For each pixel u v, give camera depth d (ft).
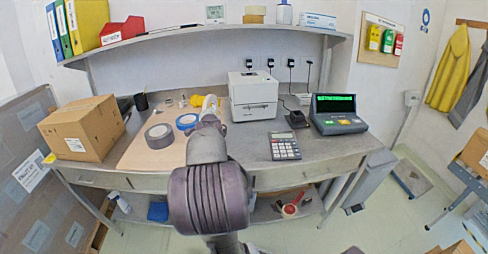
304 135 2.079
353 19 2.179
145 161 1.676
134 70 2.890
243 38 2.850
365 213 3.250
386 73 2.670
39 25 1.798
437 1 2.178
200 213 0.455
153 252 2.670
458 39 1.953
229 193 0.489
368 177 2.665
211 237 0.531
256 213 3.165
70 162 1.511
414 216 2.631
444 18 2.396
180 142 2.006
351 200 3.173
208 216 0.458
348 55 2.555
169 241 2.990
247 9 2.156
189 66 3.013
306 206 3.202
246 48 2.951
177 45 2.781
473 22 1.468
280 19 2.263
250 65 2.985
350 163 1.935
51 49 2.188
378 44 2.304
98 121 1.615
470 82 1.878
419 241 1.998
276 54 3.051
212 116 1.443
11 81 1.676
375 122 3.323
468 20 1.600
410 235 2.243
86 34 1.722
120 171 1.510
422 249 1.795
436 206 2.550
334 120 2.158
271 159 1.726
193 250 2.862
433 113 3.575
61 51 1.605
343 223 3.170
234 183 0.510
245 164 1.676
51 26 1.351
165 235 3.114
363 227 2.920
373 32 2.086
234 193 0.490
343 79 2.831
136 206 3.126
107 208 3.316
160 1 2.312
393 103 3.950
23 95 1.302
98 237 2.577
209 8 2.098
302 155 1.750
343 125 2.032
